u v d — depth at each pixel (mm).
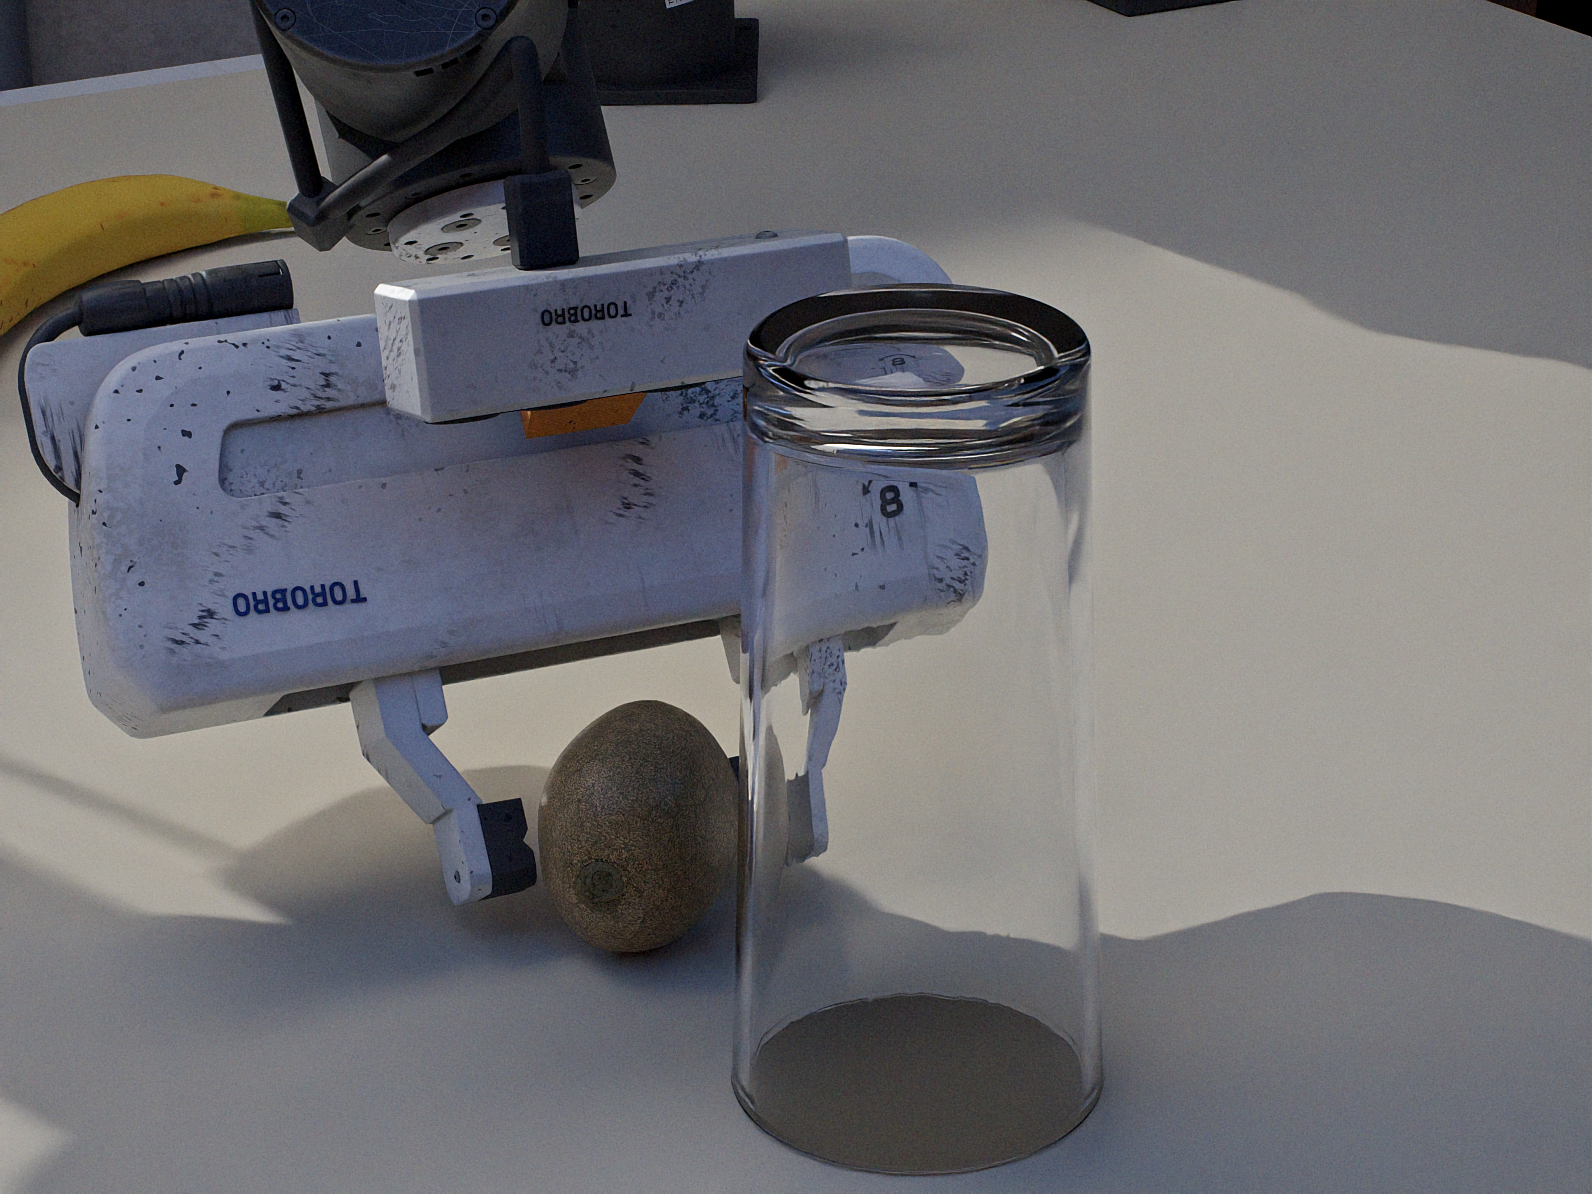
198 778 834
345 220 777
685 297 713
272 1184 679
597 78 1337
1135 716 857
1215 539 953
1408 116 1303
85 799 825
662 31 1326
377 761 760
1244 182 1235
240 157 1278
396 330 703
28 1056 722
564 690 874
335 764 839
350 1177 681
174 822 814
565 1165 684
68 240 1130
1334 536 954
